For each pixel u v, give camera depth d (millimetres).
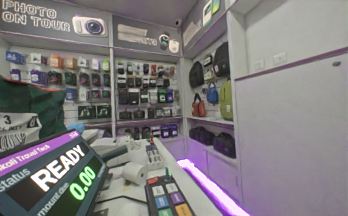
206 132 1629
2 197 121
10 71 1299
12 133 211
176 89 2100
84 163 269
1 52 1329
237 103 1053
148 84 1903
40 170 172
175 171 476
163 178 394
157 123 2107
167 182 372
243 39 1154
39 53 1533
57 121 346
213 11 1308
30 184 150
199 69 1784
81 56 1712
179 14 1819
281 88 741
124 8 1661
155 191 319
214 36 1508
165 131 1966
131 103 1778
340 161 538
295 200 694
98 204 328
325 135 578
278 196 776
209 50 1705
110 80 1788
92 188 240
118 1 1549
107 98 1815
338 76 536
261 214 885
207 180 1594
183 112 2082
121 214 235
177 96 2099
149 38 1916
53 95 326
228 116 1268
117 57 1904
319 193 603
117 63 1909
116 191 377
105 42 1658
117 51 1773
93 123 1725
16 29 1311
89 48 1648
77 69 1685
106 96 1637
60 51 1620
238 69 1101
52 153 210
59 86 1595
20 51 1464
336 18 653
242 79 994
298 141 673
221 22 1256
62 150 235
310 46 751
